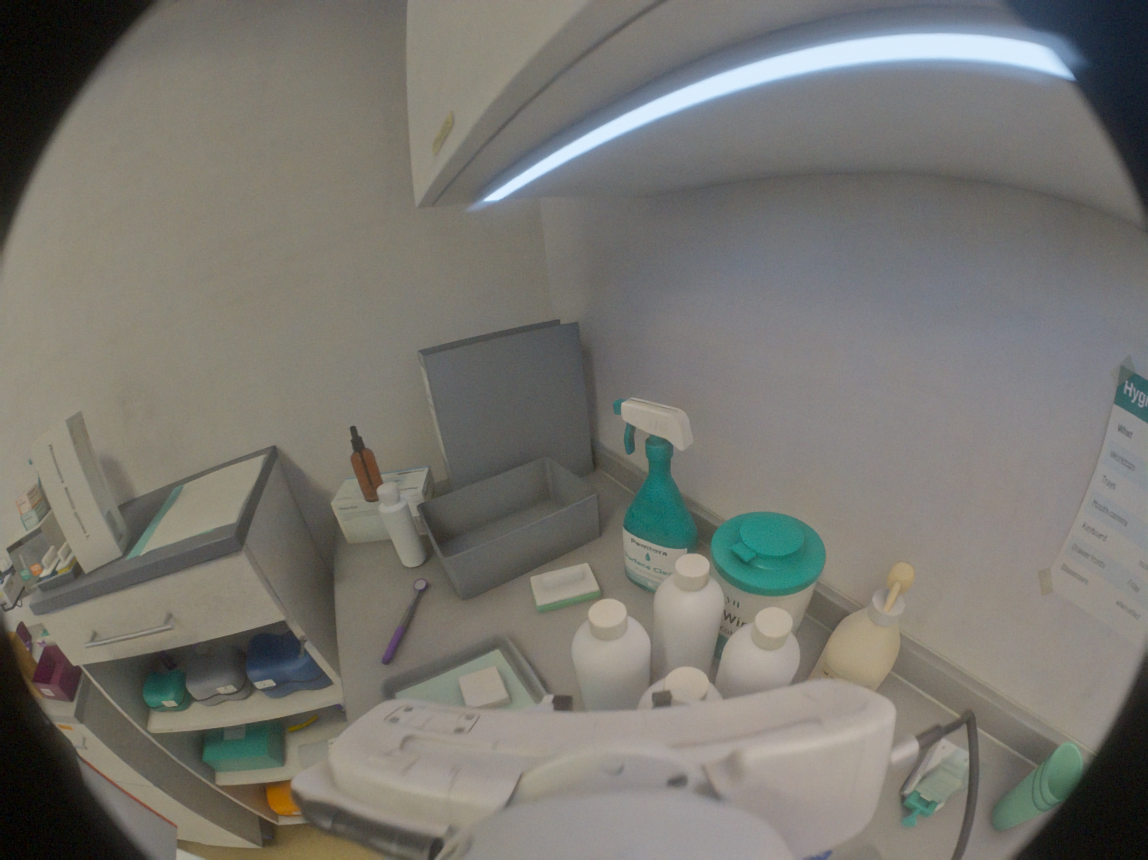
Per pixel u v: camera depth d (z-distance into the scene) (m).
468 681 0.398
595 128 0.175
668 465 0.466
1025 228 0.135
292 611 0.488
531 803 0.052
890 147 0.164
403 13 0.460
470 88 0.162
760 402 0.470
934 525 0.287
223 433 0.604
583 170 0.317
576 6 0.076
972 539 0.246
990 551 0.226
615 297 0.674
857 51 0.062
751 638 0.250
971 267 0.198
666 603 0.312
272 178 0.502
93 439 0.395
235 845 0.359
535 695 0.398
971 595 0.245
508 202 0.766
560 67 0.118
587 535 0.646
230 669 0.503
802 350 0.393
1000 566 0.215
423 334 0.776
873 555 0.362
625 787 0.079
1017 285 0.162
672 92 0.126
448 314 0.789
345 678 0.408
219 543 0.374
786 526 0.371
